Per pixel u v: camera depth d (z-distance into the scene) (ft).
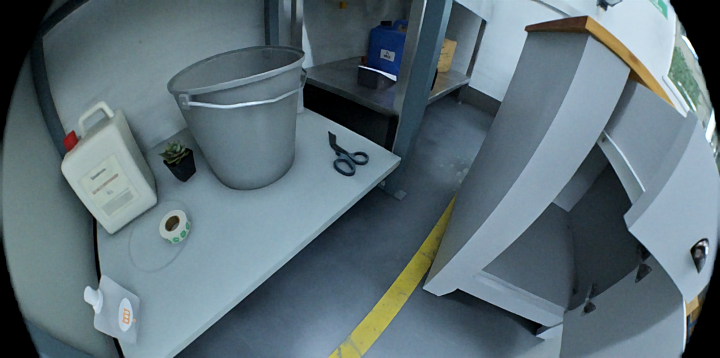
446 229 1.961
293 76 1.123
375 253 1.803
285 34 2.479
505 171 0.919
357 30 3.426
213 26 1.663
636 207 0.224
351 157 1.790
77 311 0.340
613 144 0.366
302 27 2.367
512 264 1.287
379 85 2.529
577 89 0.415
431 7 1.034
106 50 0.770
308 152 1.835
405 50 1.713
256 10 1.928
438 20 1.066
